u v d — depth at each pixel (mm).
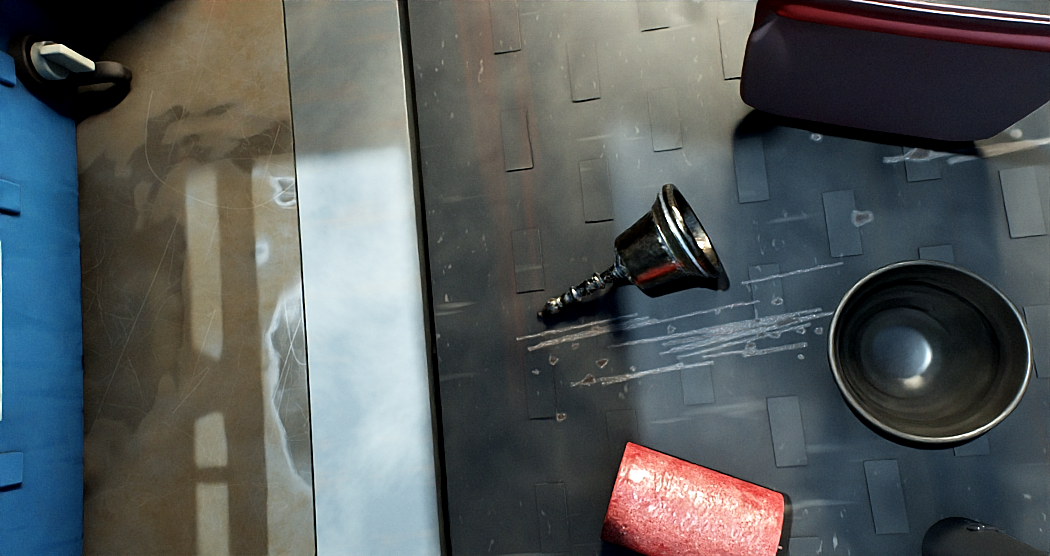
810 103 600
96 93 735
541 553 636
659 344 642
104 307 711
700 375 634
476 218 675
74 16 747
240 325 692
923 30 477
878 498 607
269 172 705
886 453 611
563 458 642
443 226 678
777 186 644
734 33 662
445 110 690
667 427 634
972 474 601
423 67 697
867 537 606
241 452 679
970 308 570
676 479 569
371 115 698
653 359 641
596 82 673
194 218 709
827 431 618
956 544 548
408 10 705
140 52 734
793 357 627
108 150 728
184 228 710
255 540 669
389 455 662
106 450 695
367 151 695
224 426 684
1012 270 614
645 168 660
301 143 704
